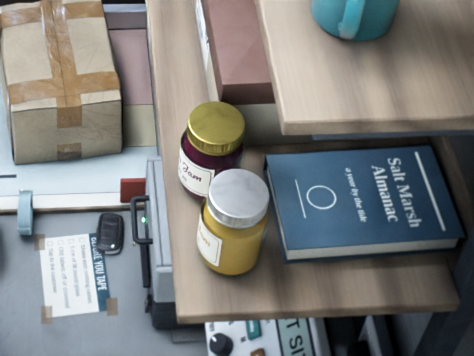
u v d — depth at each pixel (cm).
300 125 80.7
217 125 105.4
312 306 103.0
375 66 85.0
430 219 107.8
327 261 106.9
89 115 168.0
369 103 82.1
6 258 163.5
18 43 175.0
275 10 89.3
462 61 85.9
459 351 123.6
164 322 153.5
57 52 173.5
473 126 82.6
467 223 107.6
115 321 156.6
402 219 107.6
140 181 166.2
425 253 108.0
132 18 197.8
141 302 159.1
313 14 88.0
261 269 105.8
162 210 150.0
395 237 106.0
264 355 135.0
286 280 105.0
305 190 109.7
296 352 132.4
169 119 119.6
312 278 105.3
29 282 160.7
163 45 128.1
